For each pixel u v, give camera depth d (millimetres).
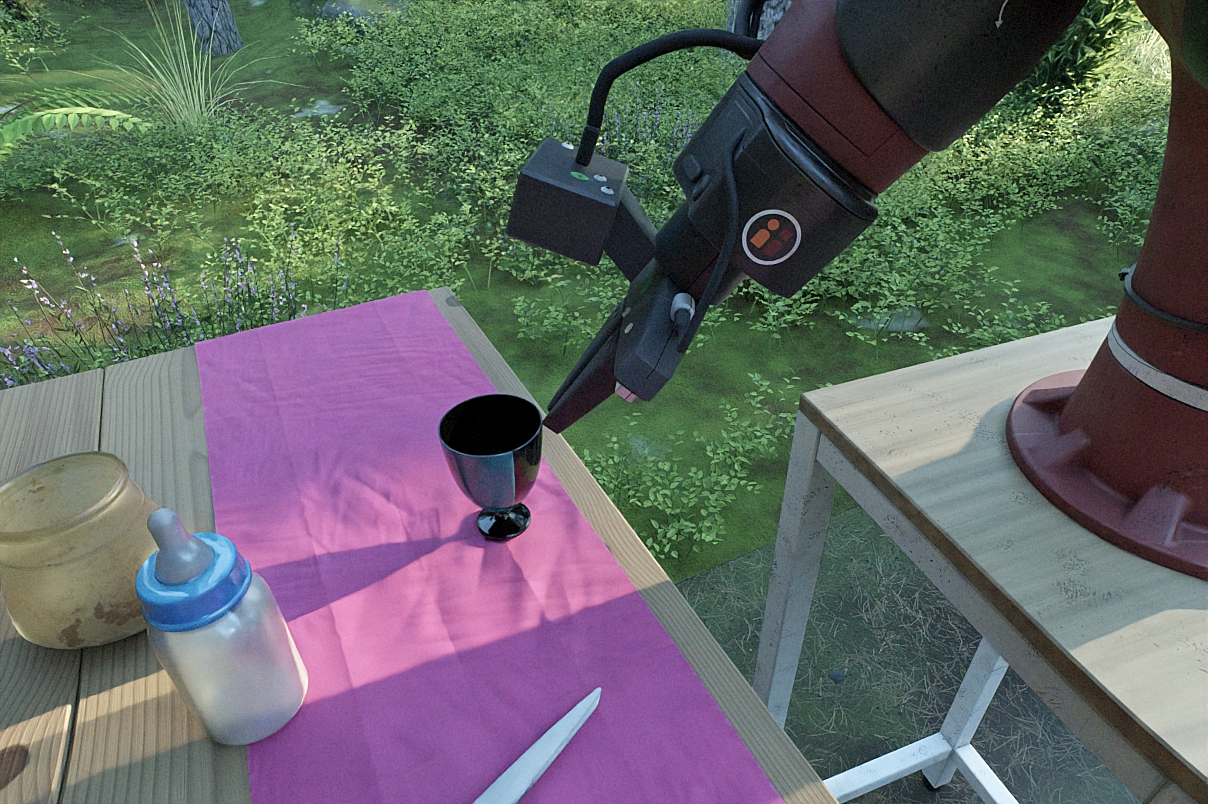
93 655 411
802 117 294
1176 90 393
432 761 356
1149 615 394
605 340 407
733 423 1632
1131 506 445
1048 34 277
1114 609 397
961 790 1124
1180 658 374
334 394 609
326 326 699
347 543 473
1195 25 231
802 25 293
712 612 1399
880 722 1216
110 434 573
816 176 277
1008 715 1221
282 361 652
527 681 390
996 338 1978
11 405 608
